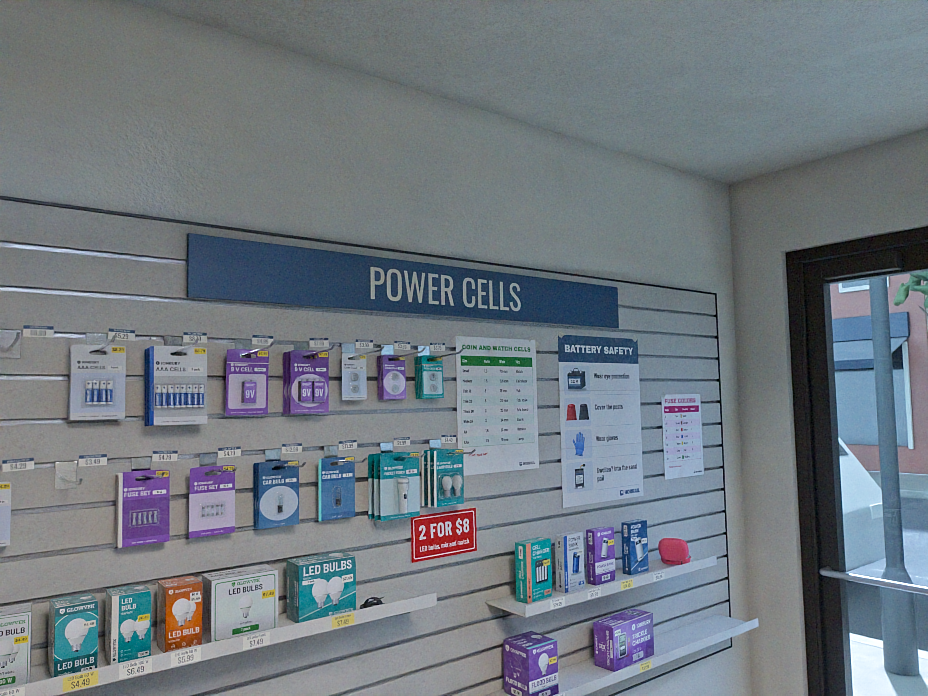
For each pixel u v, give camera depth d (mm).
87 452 1278
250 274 1476
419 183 1797
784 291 2506
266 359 1465
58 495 1246
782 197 2510
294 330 1540
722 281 2615
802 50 1645
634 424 2218
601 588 1852
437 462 1677
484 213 1924
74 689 1105
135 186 1377
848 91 1874
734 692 2485
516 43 1587
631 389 2218
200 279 1412
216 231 1450
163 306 1376
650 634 2037
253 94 1539
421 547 1700
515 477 1903
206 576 1327
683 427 2374
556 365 2027
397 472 1606
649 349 2293
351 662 1570
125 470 1315
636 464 2210
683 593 2315
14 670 1100
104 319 1310
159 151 1409
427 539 1712
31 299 1241
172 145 1426
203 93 1472
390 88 1762
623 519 2159
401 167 1766
